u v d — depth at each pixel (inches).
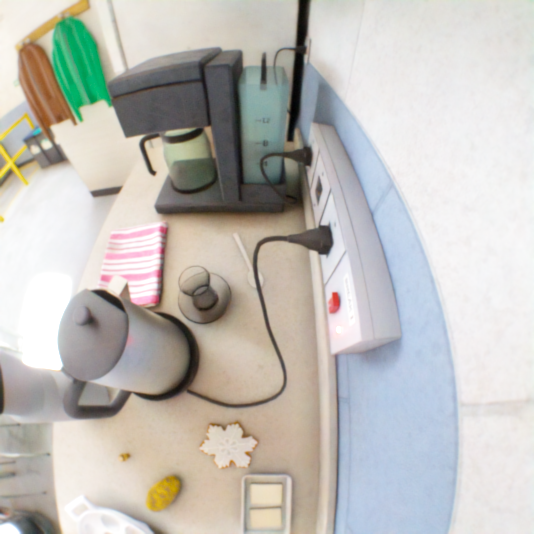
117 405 10.84
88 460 10.43
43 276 57.37
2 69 35.65
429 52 3.49
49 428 34.37
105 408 9.73
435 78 3.76
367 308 7.14
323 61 13.69
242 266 19.30
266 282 18.61
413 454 4.60
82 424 11.93
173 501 9.86
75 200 75.62
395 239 7.47
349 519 6.65
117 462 10.87
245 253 19.48
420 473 3.93
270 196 19.73
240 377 14.95
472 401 3.18
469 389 3.39
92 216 70.24
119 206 23.09
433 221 5.28
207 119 13.01
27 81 24.93
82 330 7.79
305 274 19.01
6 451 25.09
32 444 30.12
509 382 2.33
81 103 38.35
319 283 16.20
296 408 13.88
